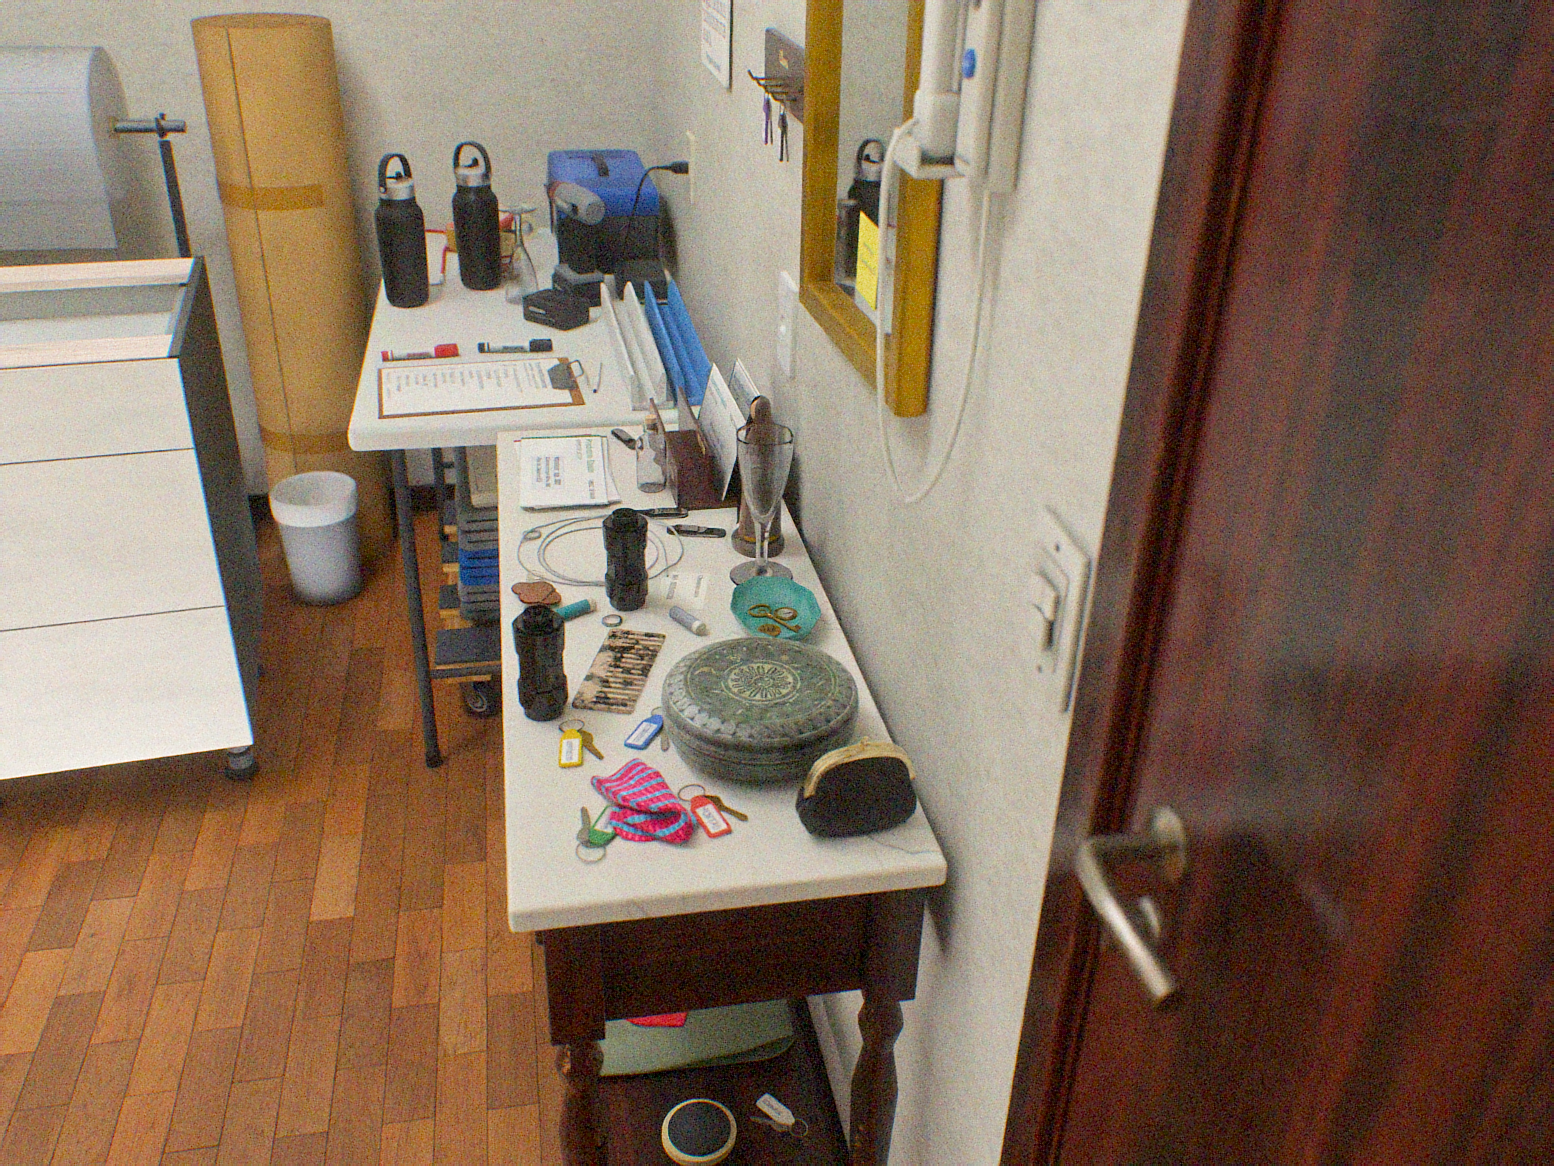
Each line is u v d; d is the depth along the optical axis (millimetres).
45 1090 1872
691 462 1832
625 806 1180
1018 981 1052
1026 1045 1005
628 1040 1743
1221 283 680
